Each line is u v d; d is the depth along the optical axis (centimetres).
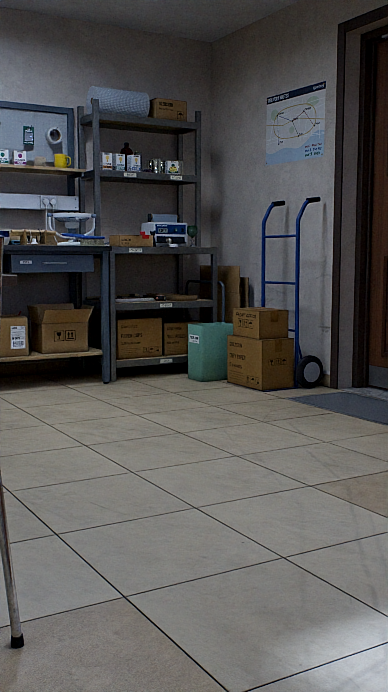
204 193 562.7
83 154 506.3
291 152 478.2
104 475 271.5
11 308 497.6
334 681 139.0
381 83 433.8
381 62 432.9
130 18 498.0
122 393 437.4
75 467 282.0
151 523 222.2
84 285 516.1
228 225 546.8
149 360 493.2
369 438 327.7
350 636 155.6
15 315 458.7
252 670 142.8
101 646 151.6
